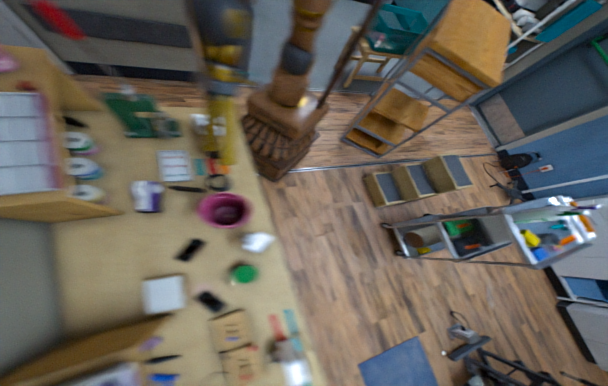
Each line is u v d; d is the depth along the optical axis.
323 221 1.600
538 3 1.926
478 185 2.316
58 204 0.394
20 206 0.361
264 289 0.615
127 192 0.580
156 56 1.357
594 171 1.976
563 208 0.870
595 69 1.903
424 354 1.525
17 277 0.407
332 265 1.518
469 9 1.193
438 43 0.969
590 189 2.027
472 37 1.096
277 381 0.559
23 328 0.391
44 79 0.421
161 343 0.509
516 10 1.955
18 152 0.369
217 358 0.534
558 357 1.931
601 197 1.790
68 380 0.312
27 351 0.386
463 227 1.252
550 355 1.908
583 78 1.974
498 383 1.437
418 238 1.474
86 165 0.532
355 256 1.596
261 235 0.538
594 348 1.920
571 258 1.983
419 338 1.560
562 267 2.057
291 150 1.259
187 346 0.522
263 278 0.623
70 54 1.242
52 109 0.410
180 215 0.604
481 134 2.638
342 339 1.388
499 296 1.928
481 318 1.791
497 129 2.661
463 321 1.725
